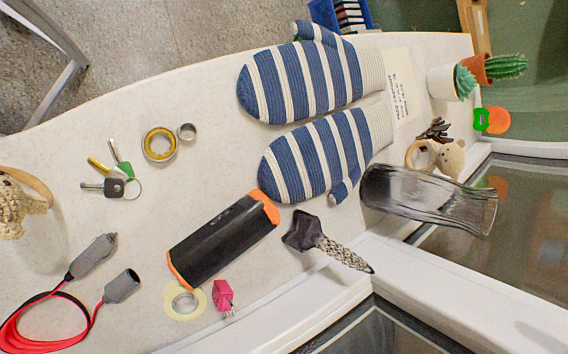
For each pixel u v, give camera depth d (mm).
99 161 231
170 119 261
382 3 1235
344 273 326
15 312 192
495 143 588
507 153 562
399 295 274
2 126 748
